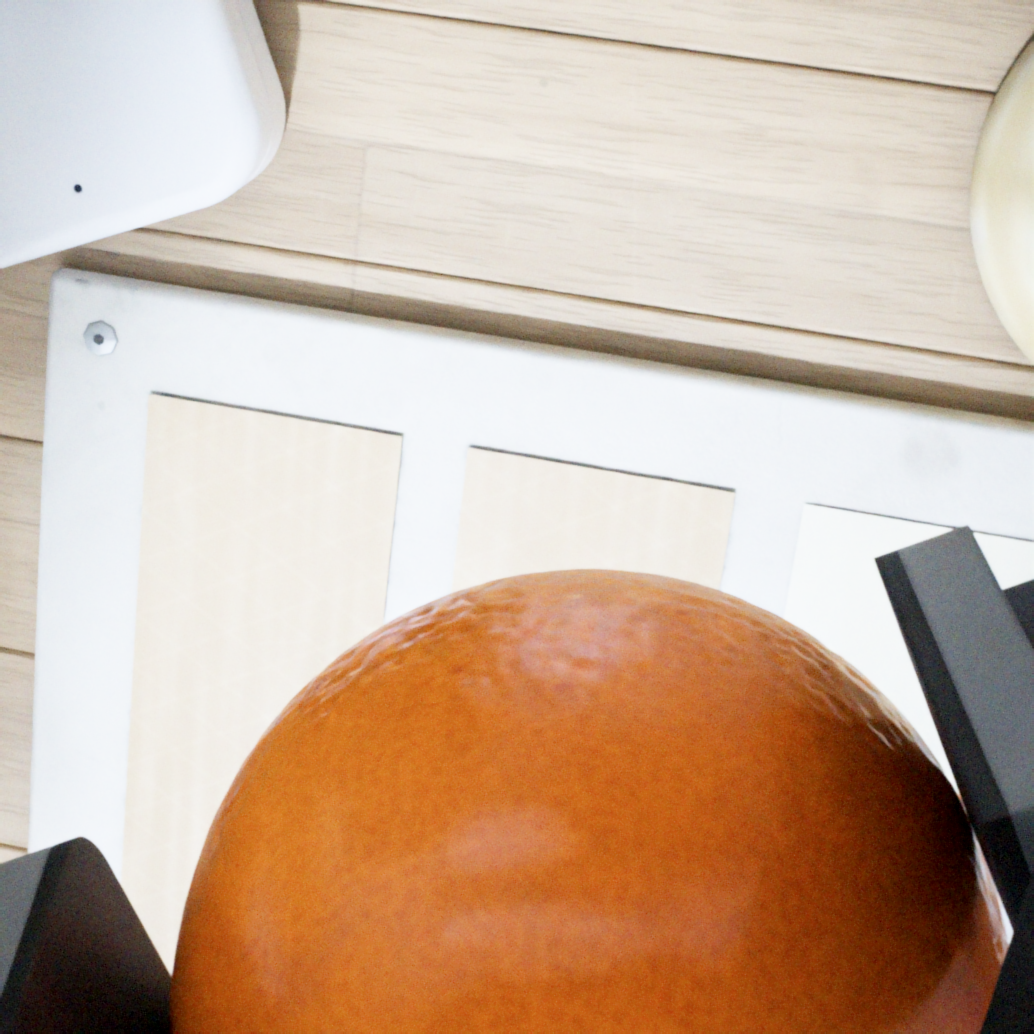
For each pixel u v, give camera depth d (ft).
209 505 1.315
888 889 0.438
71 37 1.187
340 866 0.441
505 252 1.242
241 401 1.289
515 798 0.433
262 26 1.229
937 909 0.446
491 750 0.443
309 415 1.283
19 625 1.400
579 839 0.426
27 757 1.433
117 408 1.309
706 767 0.438
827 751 0.454
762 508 1.240
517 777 0.437
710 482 1.242
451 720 0.453
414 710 0.461
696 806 0.431
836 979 0.423
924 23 1.148
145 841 1.408
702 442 1.234
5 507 1.372
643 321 1.238
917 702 1.257
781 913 0.423
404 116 1.228
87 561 1.350
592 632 0.474
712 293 1.224
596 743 0.440
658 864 0.423
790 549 1.245
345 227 1.259
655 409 1.234
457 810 0.435
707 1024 0.417
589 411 1.243
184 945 0.482
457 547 1.288
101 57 1.187
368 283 1.267
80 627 1.367
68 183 1.216
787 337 1.223
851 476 1.222
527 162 1.222
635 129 1.202
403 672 0.478
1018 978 0.326
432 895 0.428
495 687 0.459
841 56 1.163
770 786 0.439
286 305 1.271
